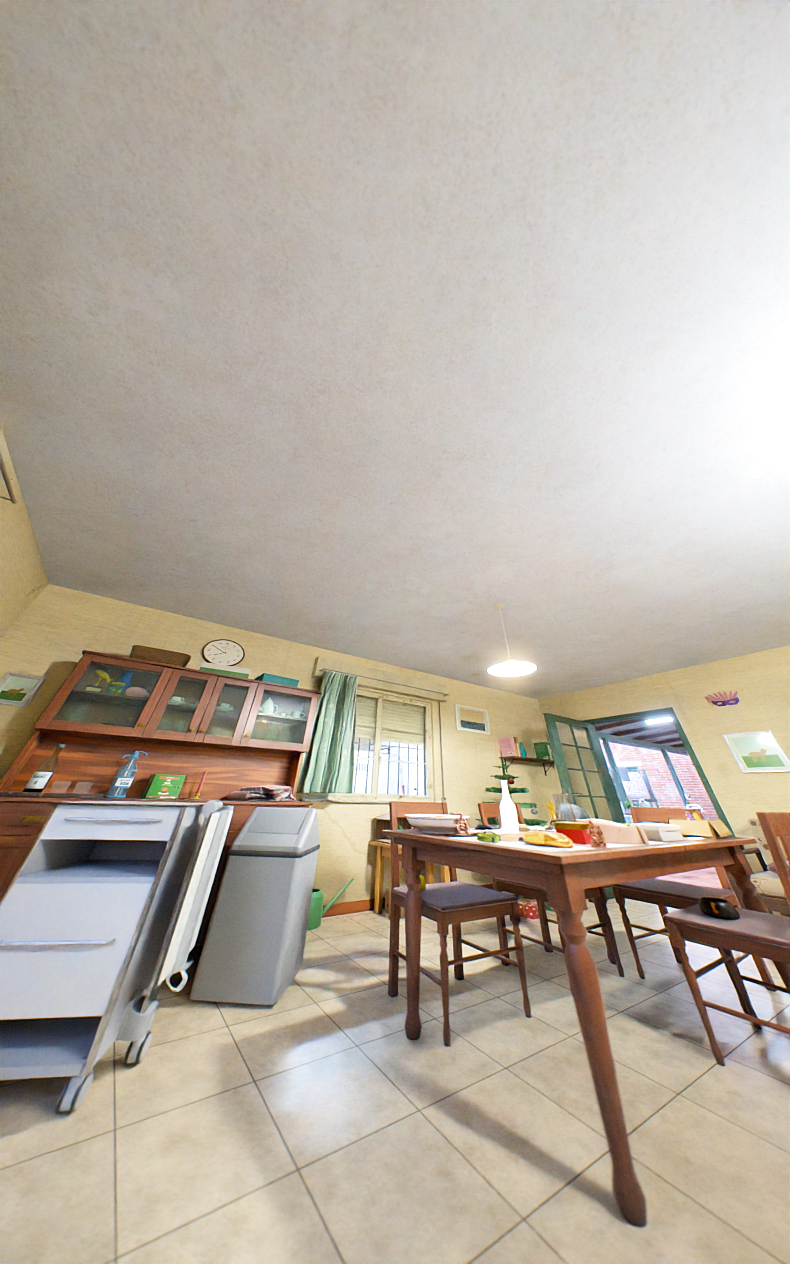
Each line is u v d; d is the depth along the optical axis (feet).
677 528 6.247
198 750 8.211
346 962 5.781
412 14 2.208
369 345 3.829
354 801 9.536
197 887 4.206
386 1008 4.543
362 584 8.121
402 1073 3.475
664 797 30.232
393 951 5.068
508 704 15.466
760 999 4.982
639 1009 4.663
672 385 4.123
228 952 4.812
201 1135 2.792
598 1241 2.180
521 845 3.831
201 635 9.747
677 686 12.483
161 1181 2.455
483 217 2.970
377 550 6.994
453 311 3.545
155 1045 3.773
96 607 8.703
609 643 10.787
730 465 5.070
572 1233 2.218
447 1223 2.253
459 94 2.455
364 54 2.330
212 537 6.753
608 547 6.752
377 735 11.213
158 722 7.376
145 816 4.211
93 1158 2.597
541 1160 2.665
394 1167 2.587
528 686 14.993
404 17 2.217
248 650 10.261
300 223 3.025
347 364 4.001
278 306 3.541
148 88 2.461
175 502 5.962
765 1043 4.053
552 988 5.135
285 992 4.854
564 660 12.161
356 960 5.861
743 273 3.244
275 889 5.215
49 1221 2.211
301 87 2.444
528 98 2.462
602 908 6.051
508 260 3.202
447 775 11.759
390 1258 2.075
